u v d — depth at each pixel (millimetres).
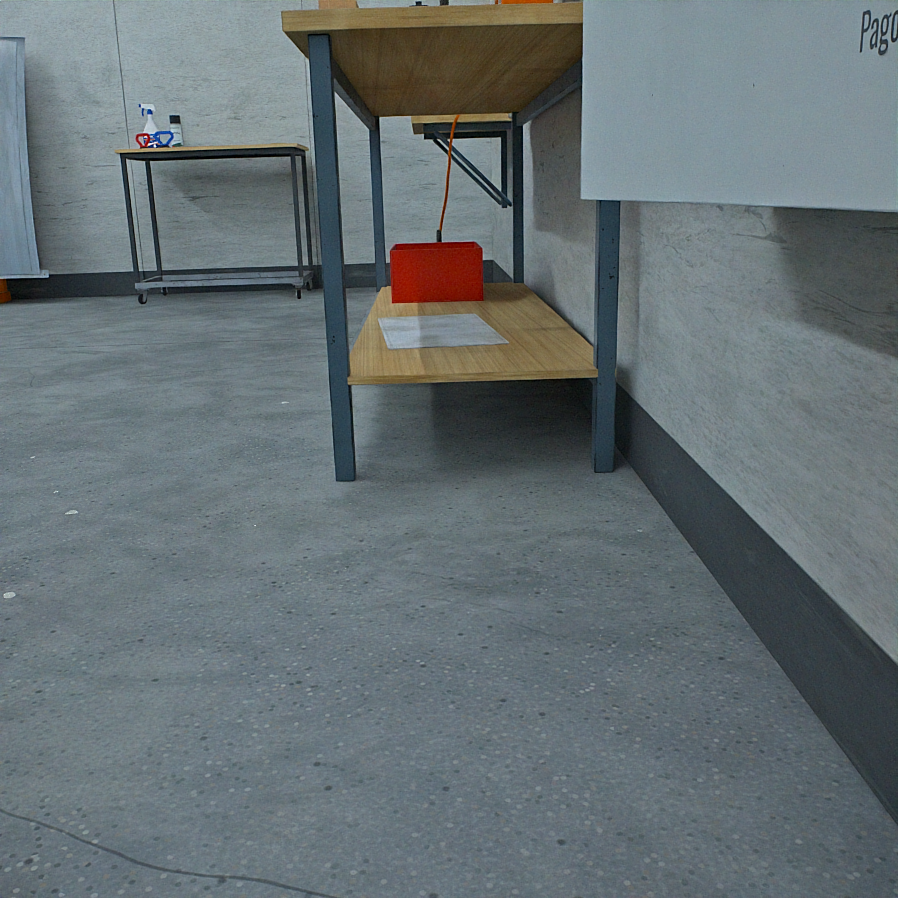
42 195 5298
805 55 407
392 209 5363
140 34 5057
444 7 1506
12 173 4924
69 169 5259
